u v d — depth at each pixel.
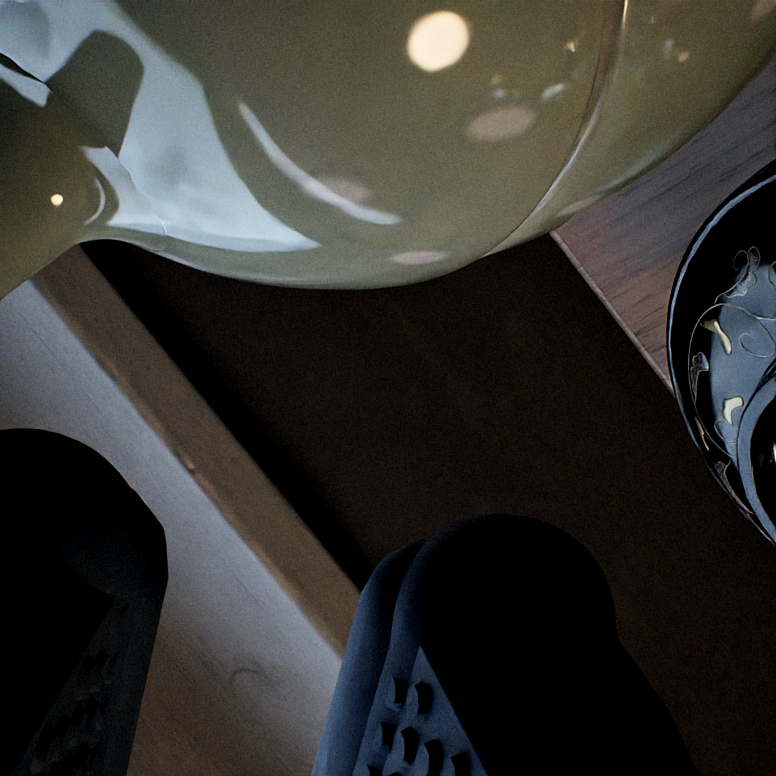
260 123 0.198
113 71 0.198
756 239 0.321
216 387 0.560
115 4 0.190
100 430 0.536
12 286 0.221
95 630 0.095
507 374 0.642
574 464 0.647
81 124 0.210
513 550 0.104
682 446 0.687
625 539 0.650
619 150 0.226
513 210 0.224
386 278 0.242
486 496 0.615
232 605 0.553
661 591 0.652
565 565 0.105
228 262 0.234
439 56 0.191
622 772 0.099
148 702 0.664
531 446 0.637
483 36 0.191
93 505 0.098
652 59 0.210
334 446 0.581
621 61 0.207
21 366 0.547
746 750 0.650
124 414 0.515
